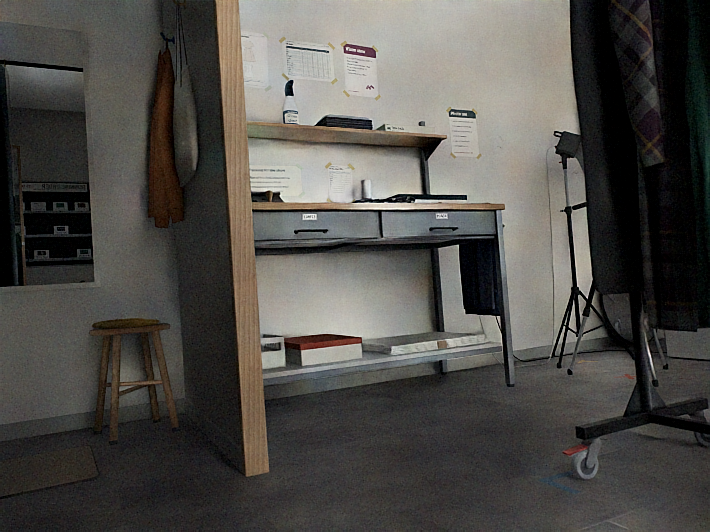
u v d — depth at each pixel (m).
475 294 3.025
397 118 3.266
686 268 1.246
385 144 3.152
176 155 2.141
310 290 2.958
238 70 1.691
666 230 1.229
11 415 2.336
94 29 2.575
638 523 1.149
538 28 3.811
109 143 2.571
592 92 1.351
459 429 1.984
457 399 2.497
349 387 3.004
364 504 1.355
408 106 3.306
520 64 3.718
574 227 3.838
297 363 2.418
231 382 1.755
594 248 1.335
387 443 1.871
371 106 3.195
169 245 2.658
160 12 2.711
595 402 2.249
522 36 3.742
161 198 2.306
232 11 1.695
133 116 2.625
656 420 1.482
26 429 2.351
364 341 2.858
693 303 1.256
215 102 1.768
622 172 1.382
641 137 1.243
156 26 2.698
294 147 2.971
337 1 3.142
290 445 1.932
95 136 2.547
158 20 2.704
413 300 3.233
